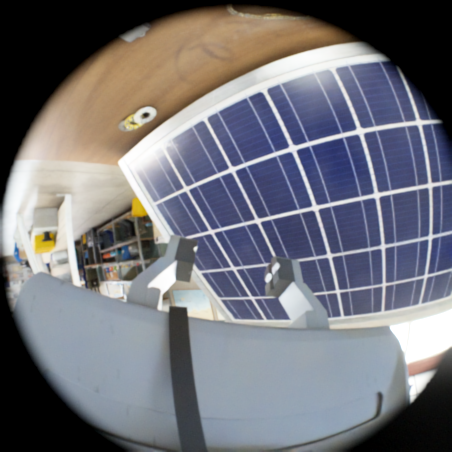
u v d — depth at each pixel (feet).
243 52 0.402
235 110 0.554
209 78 0.503
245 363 0.220
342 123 0.467
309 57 0.373
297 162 0.592
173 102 0.587
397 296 0.722
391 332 0.300
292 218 0.714
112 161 0.867
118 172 6.411
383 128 0.419
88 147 0.661
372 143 0.462
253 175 0.671
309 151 0.557
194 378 0.193
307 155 0.567
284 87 0.463
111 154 0.798
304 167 0.593
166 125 0.648
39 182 4.440
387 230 0.593
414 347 5.836
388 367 0.247
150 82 0.449
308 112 0.487
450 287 0.562
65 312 0.184
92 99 0.410
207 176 0.732
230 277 1.018
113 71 0.341
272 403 0.191
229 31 0.312
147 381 0.174
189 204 0.838
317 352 0.250
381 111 0.392
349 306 0.859
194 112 0.590
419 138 0.374
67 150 0.601
